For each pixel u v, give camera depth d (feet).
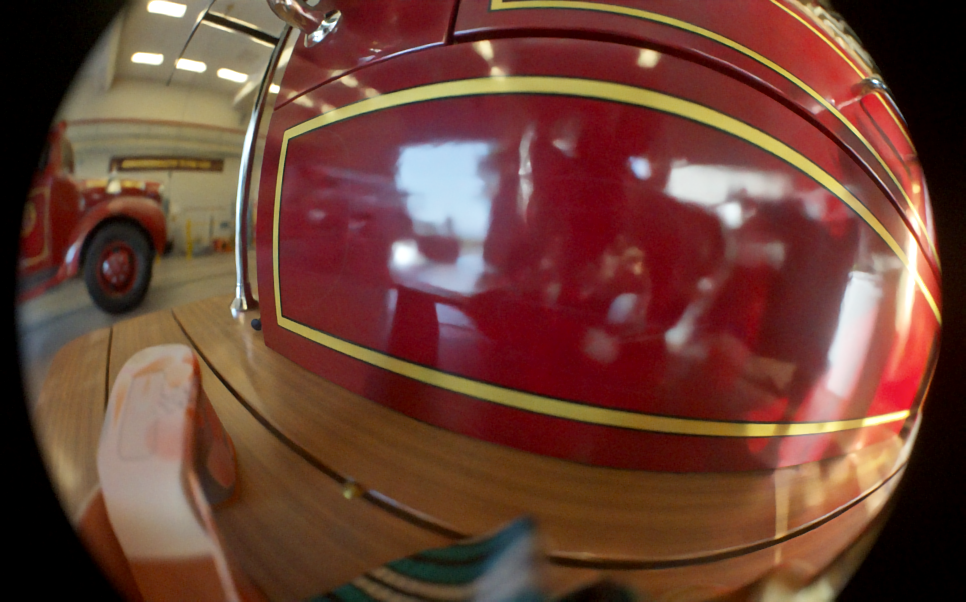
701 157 0.270
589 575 0.211
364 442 0.447
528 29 0.292
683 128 0.268
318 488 0.313
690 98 0.246
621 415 0.394
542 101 0.331
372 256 0.484
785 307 0.253
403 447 0.456
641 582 0.178
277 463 0.329
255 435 0.369
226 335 0.716
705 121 0.247
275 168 0.543
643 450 0.393
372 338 0.527
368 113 0.422
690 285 0.321
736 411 0.317
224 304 1.008
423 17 0.336
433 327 0.473
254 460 0.312
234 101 16.279
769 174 0.222
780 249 0.242
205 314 0.838
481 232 0.409
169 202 13.532
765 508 0.198
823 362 0.214
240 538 0.164
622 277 0.356
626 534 0.270
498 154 0.373
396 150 0.423
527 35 0.309
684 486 0.340
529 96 0.334
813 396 0.229
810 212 0.193
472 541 0.242
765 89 0.167
